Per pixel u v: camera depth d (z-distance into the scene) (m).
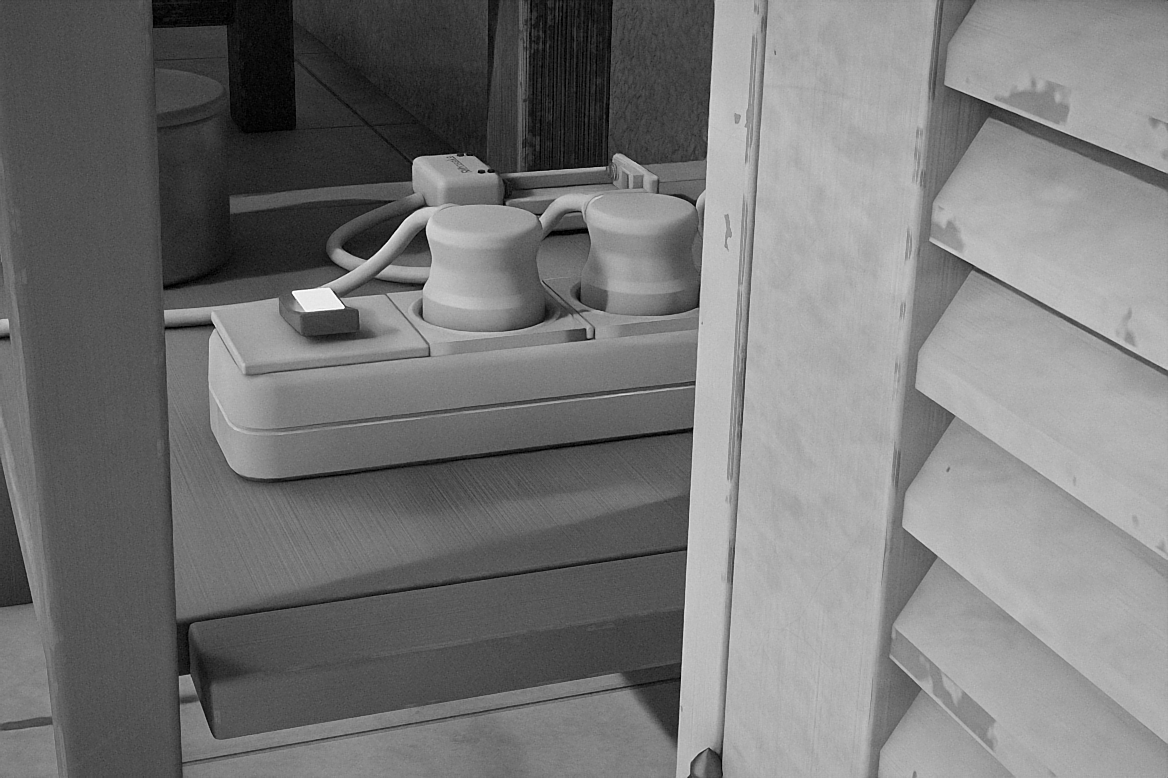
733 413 0.362
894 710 0.324
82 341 0.392
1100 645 0.261
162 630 0.423
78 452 0.401
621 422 0.570
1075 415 0.265
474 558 0.497
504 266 0.551
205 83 0.715
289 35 1.634
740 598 0.368
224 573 0.485
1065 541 0.275
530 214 0.566
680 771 0.408
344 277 0.656
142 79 0.377
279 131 1.662
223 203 0.714
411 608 0.470
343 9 1.940
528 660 0.462
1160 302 0.242
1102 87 0.249
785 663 0.351
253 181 1.504
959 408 0.289
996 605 0.300
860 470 0.315
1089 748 0.272
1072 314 0.259
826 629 0.334
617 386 0.566
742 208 0.348
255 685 0.437
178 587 0.477
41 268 0.383
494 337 0.549
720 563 0.375
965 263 0.297
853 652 0.325
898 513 0.309
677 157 1.176
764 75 0.333
